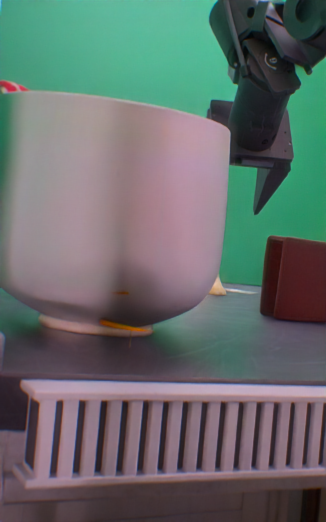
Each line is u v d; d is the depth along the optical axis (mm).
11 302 820
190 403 475
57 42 1557
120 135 603
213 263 669
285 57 908
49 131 605
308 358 667
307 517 2334
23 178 610
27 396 456
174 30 1678
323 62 1864
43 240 601
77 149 599
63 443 436
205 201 647
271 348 703
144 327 680
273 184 1038
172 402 468
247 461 494
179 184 624
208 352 630
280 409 505
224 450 486
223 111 1008
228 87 1743
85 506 2102
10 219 614
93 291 607
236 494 2347
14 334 599
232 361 598
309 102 1847
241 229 1766
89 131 600
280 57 932
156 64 1659
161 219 615
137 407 457
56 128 603
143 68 1645
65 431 437
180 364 554
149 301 626
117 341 629
